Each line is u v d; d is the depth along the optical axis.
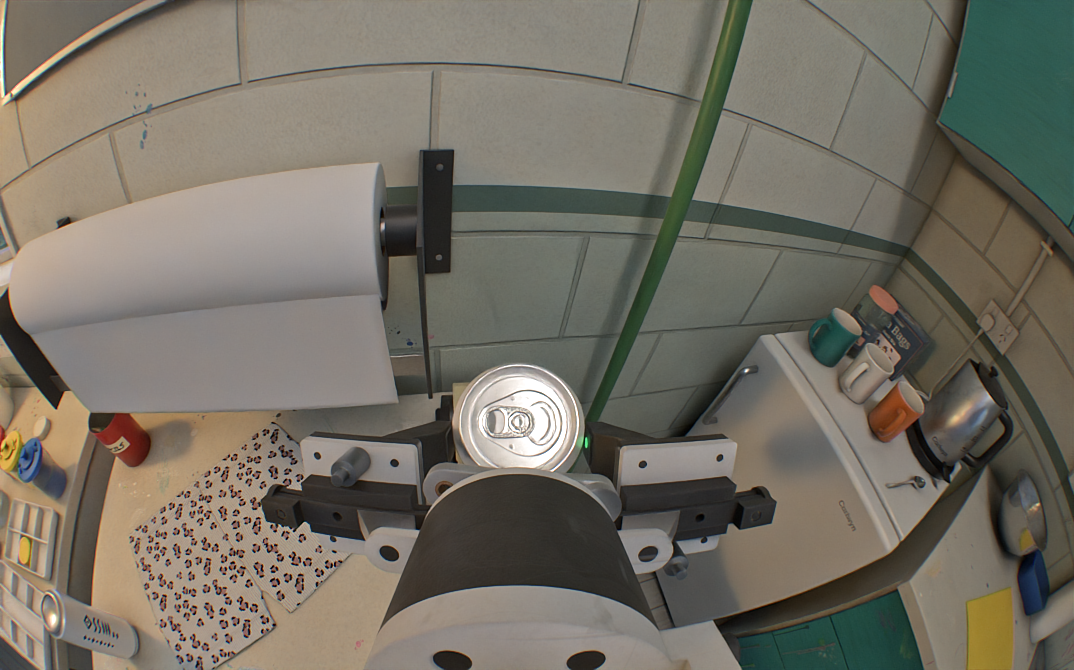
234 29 0.214
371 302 0.286
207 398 0.314
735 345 0.795
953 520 0.361
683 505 0.114
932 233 0.628
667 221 0.424
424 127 0.354
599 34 0.315
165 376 0.277
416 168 0.385
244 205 0.220
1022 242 0.352
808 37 0.320
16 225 0.180
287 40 0.245
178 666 0.223
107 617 0.182
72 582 0.206
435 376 0.638
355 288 0.269
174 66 0.208
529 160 0.409
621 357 0.578
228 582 0.338
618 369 0.598
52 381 0.217
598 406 0.667
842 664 0.372
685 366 0.801
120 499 0.349
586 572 0.057
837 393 0.584
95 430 0.336
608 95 0.368
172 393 0.295
